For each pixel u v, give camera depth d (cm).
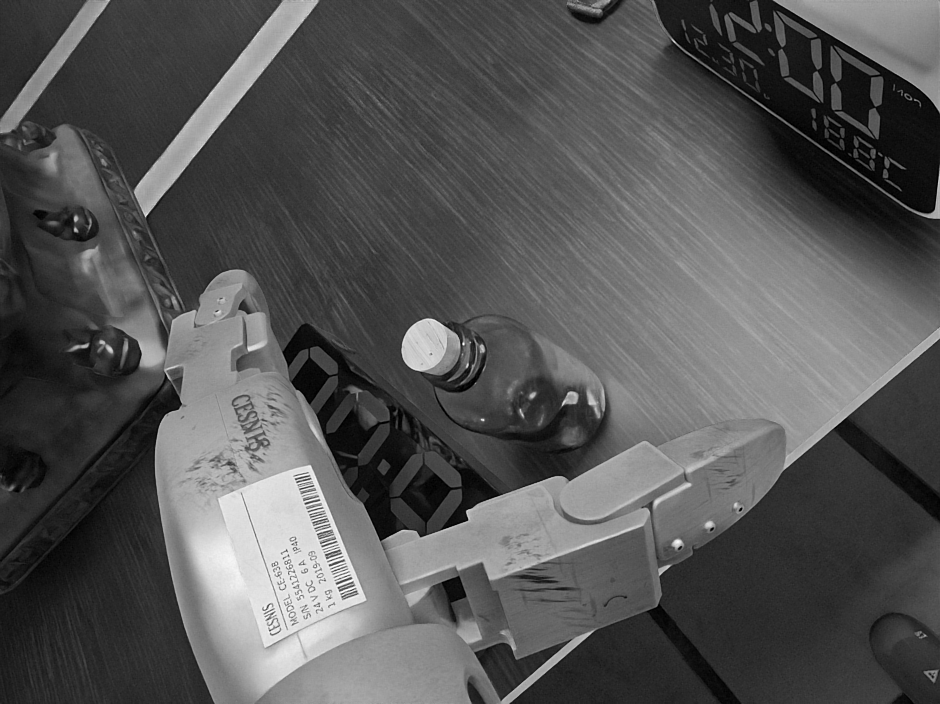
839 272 25.0
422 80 36.9
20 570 42.4
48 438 38.7
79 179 44.9
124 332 37.8
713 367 26.3
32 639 41.5
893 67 18.4
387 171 36.6
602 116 31.1
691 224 28.0
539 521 15.3
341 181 38.1
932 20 18.0
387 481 29.4
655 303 27.9
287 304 37.9
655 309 27.9
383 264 35.3
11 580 42.7
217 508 13.9
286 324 37.6
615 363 28.2
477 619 15.5
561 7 33.7
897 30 18.3
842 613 90.1
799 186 26.3
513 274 31.4
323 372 32.6
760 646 93.6
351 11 41.0
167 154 46.4
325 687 11.0
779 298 25.7
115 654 37.9
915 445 90.5
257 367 19.9
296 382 33.2
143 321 38.6
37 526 40.3
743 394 25.5
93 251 41.2
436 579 14.9
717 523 16.7
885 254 24.4
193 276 42.2
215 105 45.2
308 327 33.8
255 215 40.8
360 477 30.1
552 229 31.0
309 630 12.5
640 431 27.0
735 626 95.5
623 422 27.4
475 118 34.6
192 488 14.4
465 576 14.8
